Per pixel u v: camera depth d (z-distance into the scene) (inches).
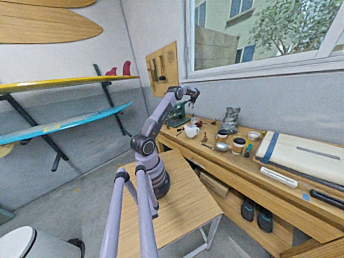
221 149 25.25
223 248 34.07
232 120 31.48
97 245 38.82
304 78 22.55
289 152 19.28
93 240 40.26
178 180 25.85
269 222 31.03
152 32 49.55
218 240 35.82
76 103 58.50
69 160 64.87
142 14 49.54
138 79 77.34
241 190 25.29
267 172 18.98
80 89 57.76
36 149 53.85
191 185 24.23
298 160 17.51
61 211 51.84
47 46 46.01
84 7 49.44
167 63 50.04
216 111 41.64
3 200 51.89
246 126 35.52
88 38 53.56
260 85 28.42
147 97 81.17
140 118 89.08
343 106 20.49
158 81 61.32
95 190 59.96
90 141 69.27
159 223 18.65
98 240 40.06
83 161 70.31
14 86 31.92
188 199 21.59
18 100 45.48
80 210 51.04
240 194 40.41
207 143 30.18
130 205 22.07
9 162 49.31
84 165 71.52
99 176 69.07
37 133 39.40
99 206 51.53
